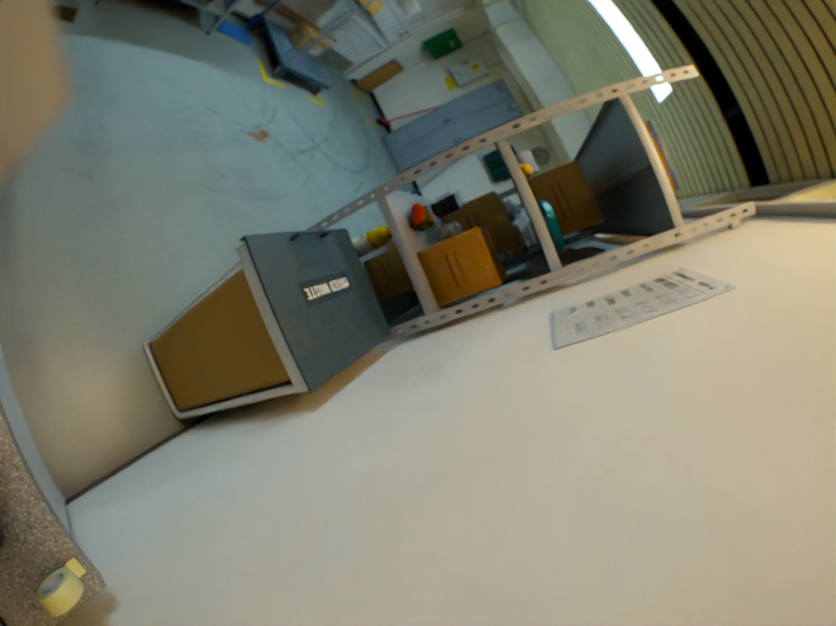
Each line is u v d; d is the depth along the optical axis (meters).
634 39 1.334
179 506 0.359
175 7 1.175
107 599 0.143
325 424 0.532
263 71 2.026
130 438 0.783
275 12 1.967
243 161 1.661
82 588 0.101
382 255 1.433
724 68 0.740
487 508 0.207
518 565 0.145
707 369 0.217
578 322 0.504
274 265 0.636
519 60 3.383
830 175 0.412
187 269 1.201
